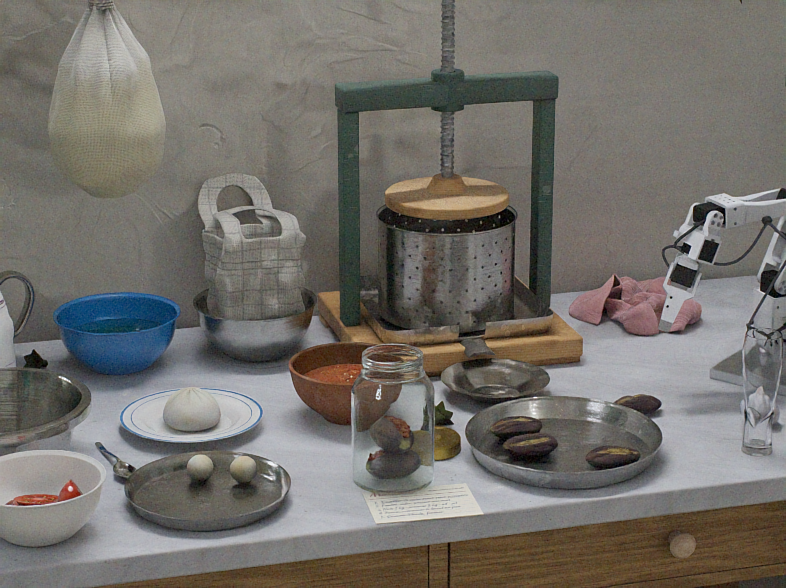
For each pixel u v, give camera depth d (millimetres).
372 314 2839
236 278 2725
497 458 2438
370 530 2259
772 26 3050
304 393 2521
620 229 3089
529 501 2323
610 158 3045
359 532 2256
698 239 2567
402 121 2932
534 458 2438
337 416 2525
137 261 2888
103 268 2877
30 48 2747
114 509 2304
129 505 2315
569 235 3067
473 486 2365
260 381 2703
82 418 2377
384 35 2883
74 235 2849
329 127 2904
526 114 2984
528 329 2751
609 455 2390
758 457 2447
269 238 2724
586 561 2418
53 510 2161
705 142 3082
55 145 2619
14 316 2863
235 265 2720
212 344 2846
